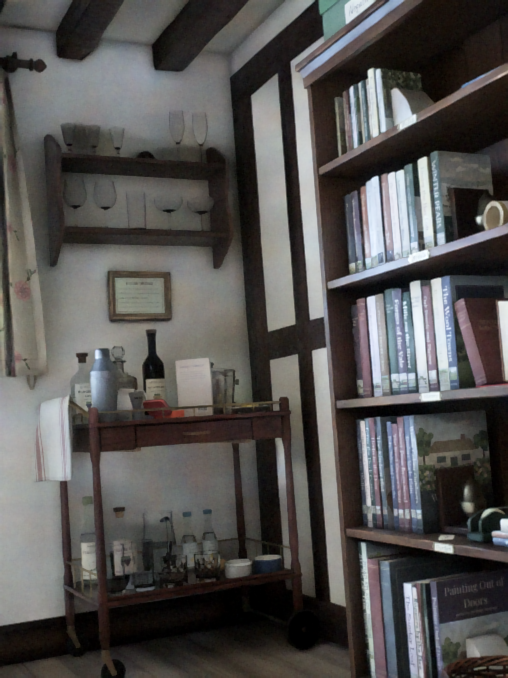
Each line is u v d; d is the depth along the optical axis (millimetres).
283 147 3110
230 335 3374
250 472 3350
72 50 3144
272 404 3241
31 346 2926
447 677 1536
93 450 2626
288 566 3161
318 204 2292
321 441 2933
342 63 2185
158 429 2723
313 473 2976
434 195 1986
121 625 3073
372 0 2090
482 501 1979
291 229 3072
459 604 1965
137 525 3140
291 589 3145
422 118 1903
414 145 2087
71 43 3089
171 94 3373
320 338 2914
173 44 3161
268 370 3254
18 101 3116
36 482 3005
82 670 2774
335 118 2338
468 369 1926
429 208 1992
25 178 2980
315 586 2981
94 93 3240
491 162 2131
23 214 2996
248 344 3402
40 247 3095
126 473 3143
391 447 2122
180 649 2951
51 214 3066
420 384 2024
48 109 3160
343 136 2326
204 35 3098
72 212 3158
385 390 2150
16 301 2897
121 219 3234
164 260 3290
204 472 3270
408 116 2100
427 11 2035
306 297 2991
